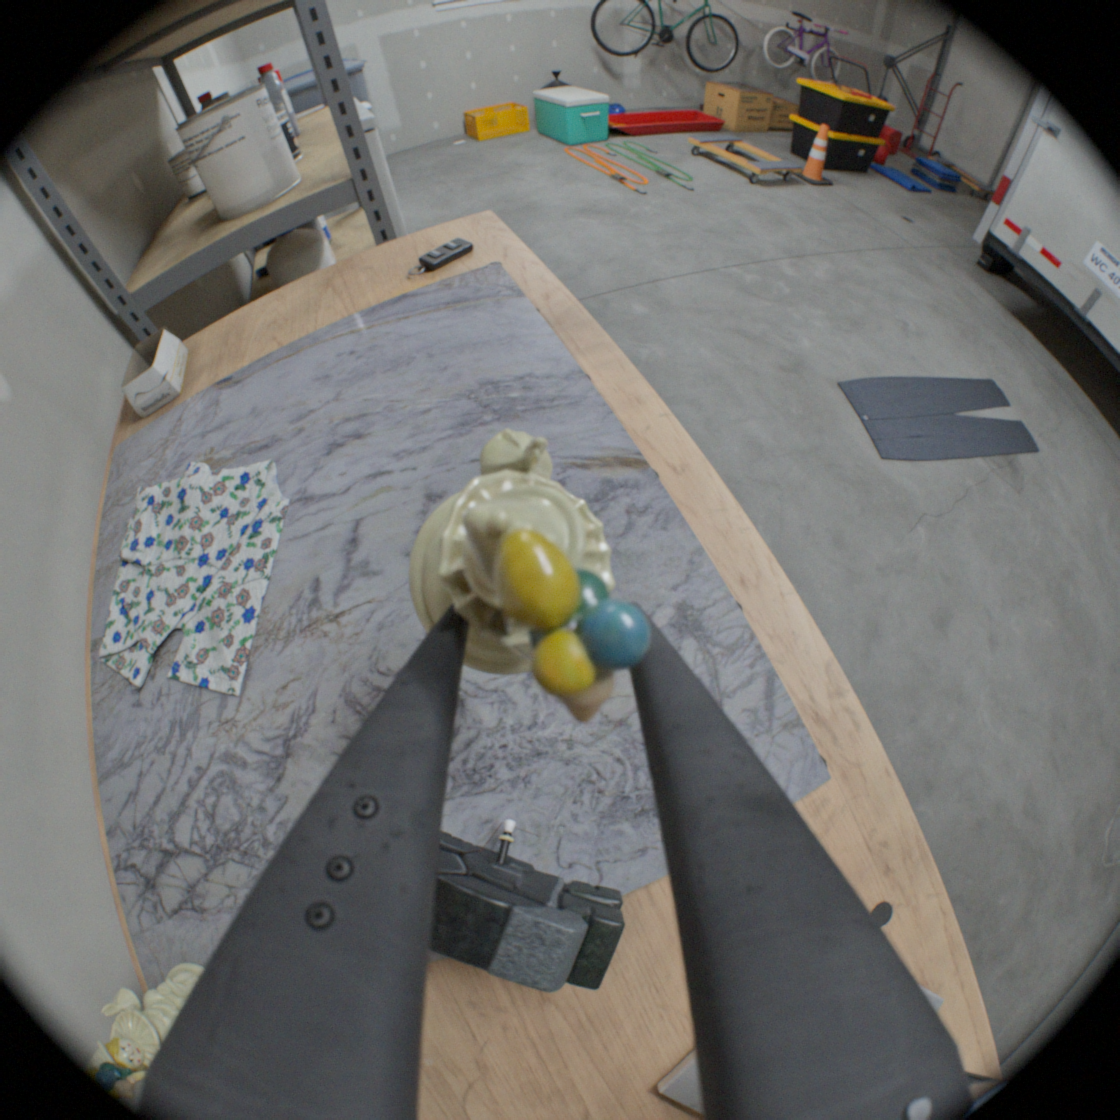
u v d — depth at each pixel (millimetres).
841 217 2178
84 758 292
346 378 424
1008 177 1144
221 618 321
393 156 3023
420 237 547
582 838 249
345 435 390
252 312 515
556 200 2264
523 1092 177
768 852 63
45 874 188
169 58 574
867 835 231
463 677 295
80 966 167
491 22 2239
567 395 388
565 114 2512
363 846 63
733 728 87
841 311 1724
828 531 1277
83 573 375
